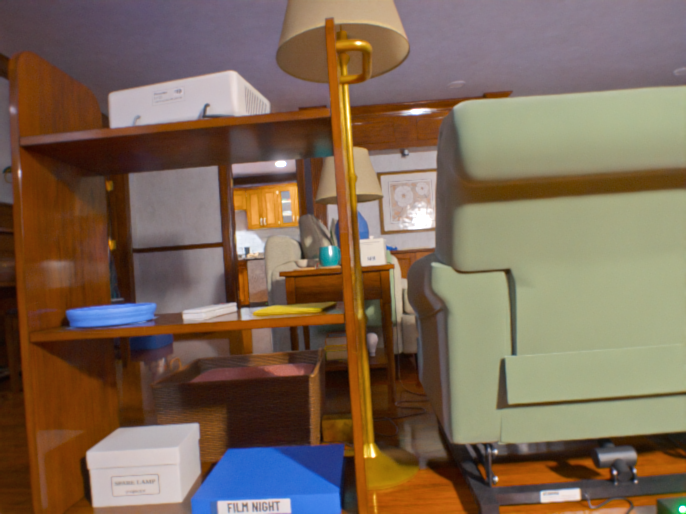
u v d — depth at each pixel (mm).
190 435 1085
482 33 3791
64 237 1054
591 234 992
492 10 3440
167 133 924
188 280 5734
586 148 847
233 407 1473
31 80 971
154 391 1480
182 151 1062
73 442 1029
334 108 897
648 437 1440
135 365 3387
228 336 4715
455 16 3498
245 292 8194
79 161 1077
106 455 993
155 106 969
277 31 3548
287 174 8711
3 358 2994
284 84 4576
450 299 1057
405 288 2683
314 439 1479
